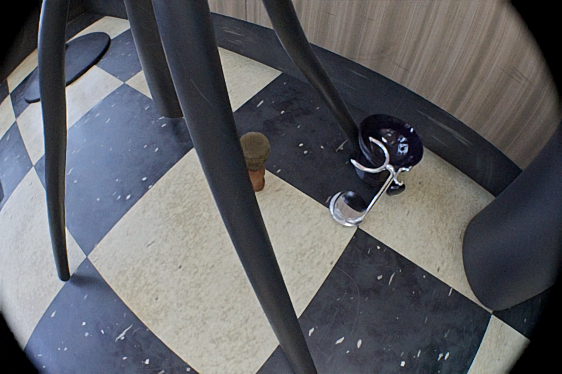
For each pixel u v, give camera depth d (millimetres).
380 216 420
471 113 380
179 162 461
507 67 273
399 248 392
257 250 168
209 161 136
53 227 237
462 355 292
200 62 106
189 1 89
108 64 634
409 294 353
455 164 474
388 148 441
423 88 417
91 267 354
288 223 410
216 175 141
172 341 312
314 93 565
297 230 404
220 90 119
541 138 288
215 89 116
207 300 346
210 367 297
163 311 333
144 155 467
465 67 333
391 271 373
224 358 306
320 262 380
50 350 264
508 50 251
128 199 420
